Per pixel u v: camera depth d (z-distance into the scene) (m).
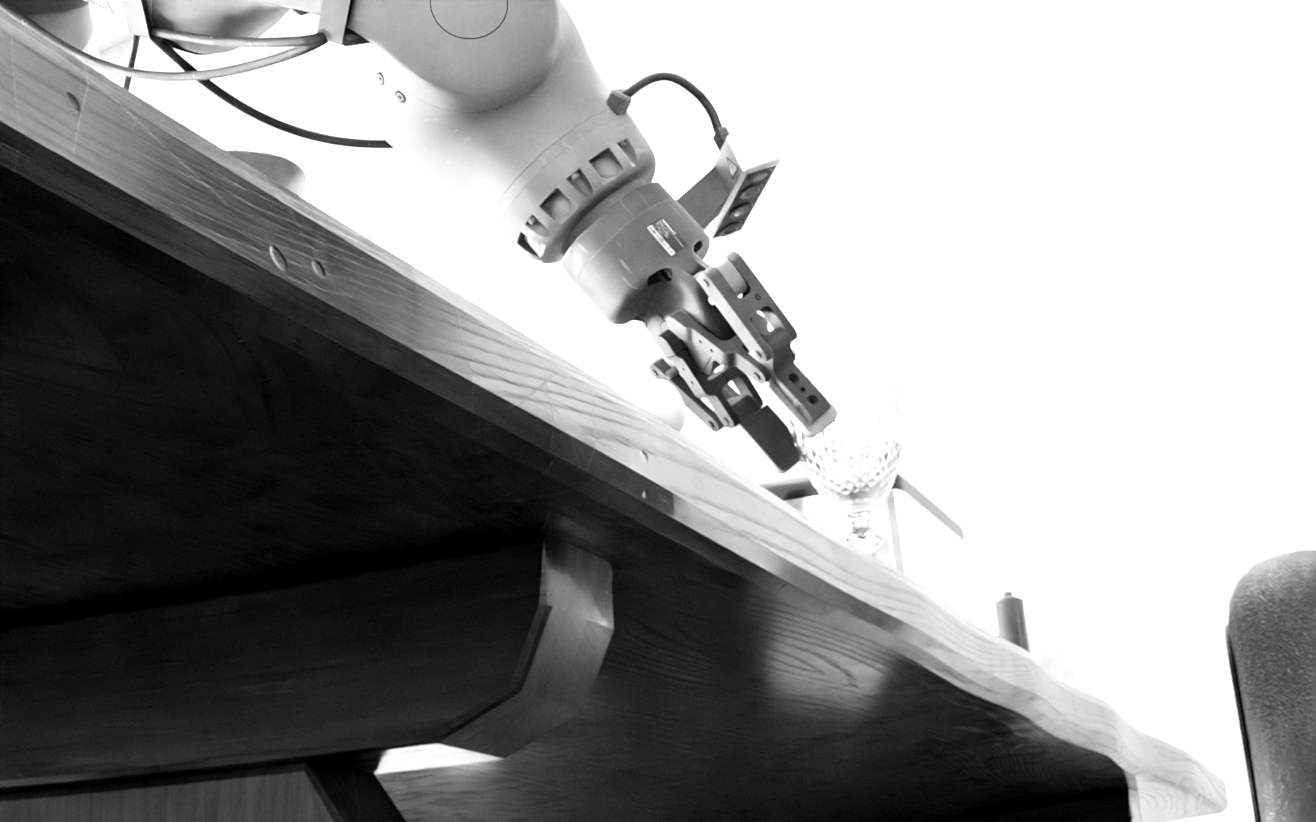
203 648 0.629
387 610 0.601
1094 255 2.479
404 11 1.118
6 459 0.503
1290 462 2.244
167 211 0.391
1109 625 2.292
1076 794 1.404
